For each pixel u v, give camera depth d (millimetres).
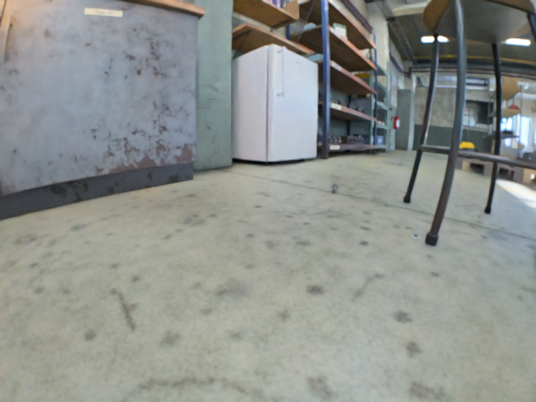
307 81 1516
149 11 623
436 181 1088
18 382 79
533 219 456
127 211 575
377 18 3314
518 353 111
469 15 297
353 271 319
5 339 112
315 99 1631
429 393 116
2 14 231
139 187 837
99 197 717
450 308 210
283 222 520
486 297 209
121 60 620
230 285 291
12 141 405
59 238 375
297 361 174
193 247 393
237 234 454
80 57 507
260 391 144
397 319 213
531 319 141
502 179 1380
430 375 133
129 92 681
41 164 500
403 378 139
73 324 176
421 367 145
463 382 113
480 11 263
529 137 10677
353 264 338
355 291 273
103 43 549
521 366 95
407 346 173
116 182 759
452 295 233
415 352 164
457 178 1245
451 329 179
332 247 398
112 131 672
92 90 578
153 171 870
